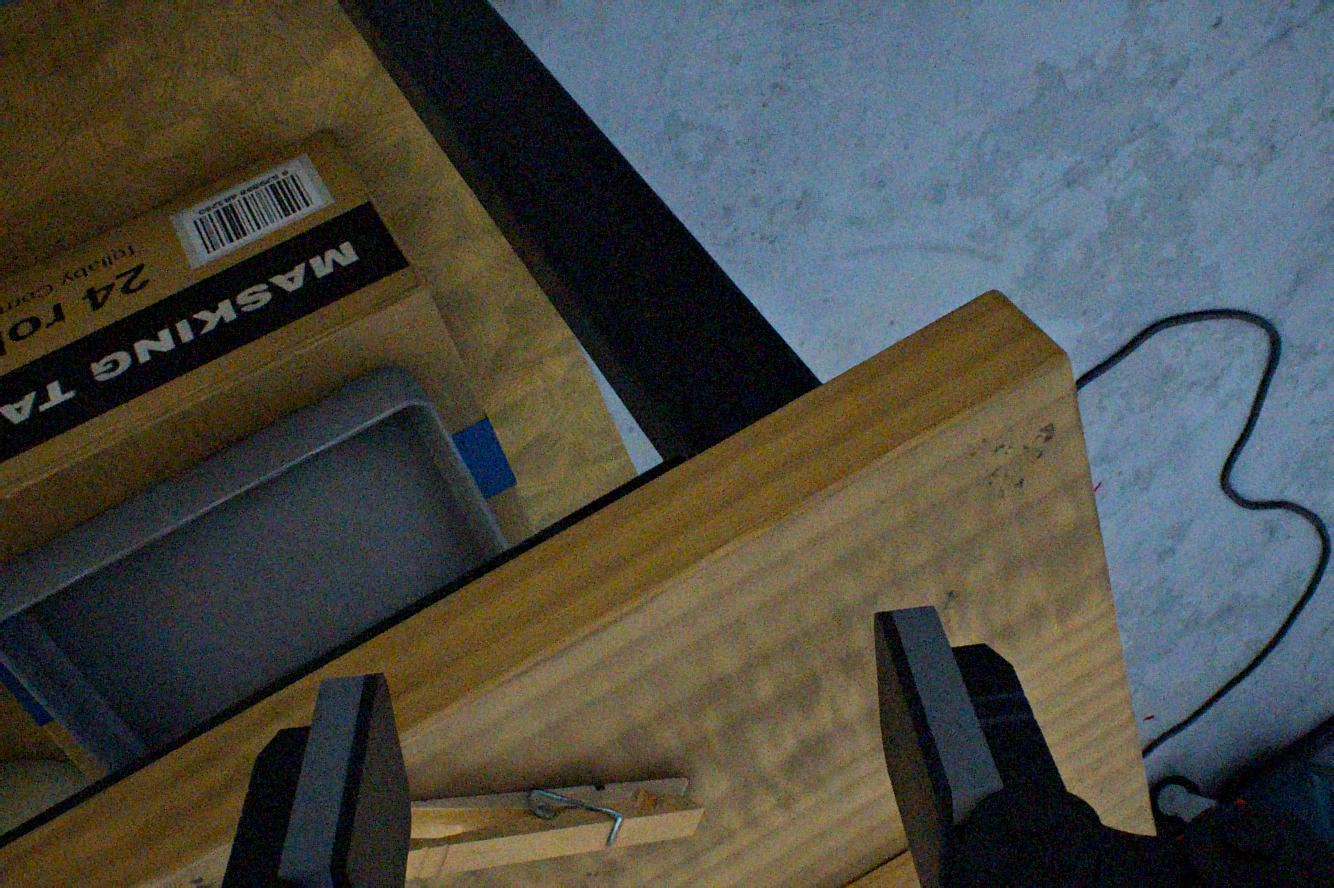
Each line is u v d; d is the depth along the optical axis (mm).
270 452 776
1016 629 475
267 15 863
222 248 855
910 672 185
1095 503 458
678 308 534
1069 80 1522
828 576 428
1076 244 1646
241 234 859
